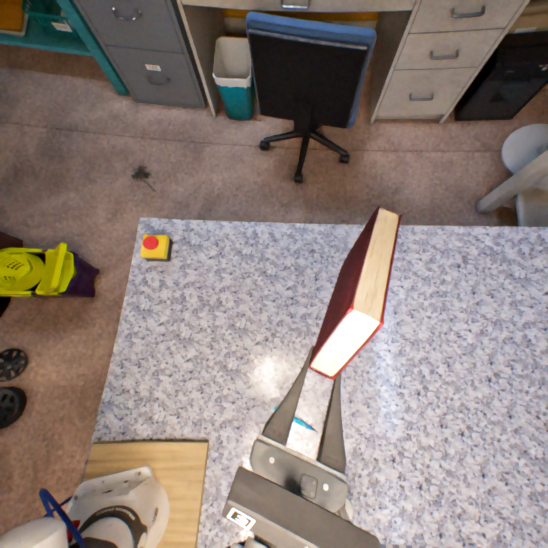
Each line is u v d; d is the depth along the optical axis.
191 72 1.857
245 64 1.964
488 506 0.805
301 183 1.934
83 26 1.749
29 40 1.980
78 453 1.560
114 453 0.832
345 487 0.361
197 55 1.686
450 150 1.967
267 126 2.052
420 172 1.933
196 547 0.790
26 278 1.478
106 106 2.107
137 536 0.676
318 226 1.011
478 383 0.875
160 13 1.587
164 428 0.859
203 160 1.992
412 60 1.636
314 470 0.364
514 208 1.852
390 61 1.694
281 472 0.359
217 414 0.864
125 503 0.719
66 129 2.062
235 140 2.028
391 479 0.819
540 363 0.888
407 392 0.870
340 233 1.002
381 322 0.337
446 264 0.967
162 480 0.813
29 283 1.503
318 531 0.273
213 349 0.911
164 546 0.780
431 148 1.975
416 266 0.967
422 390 0.871
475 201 1.870
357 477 0.820
